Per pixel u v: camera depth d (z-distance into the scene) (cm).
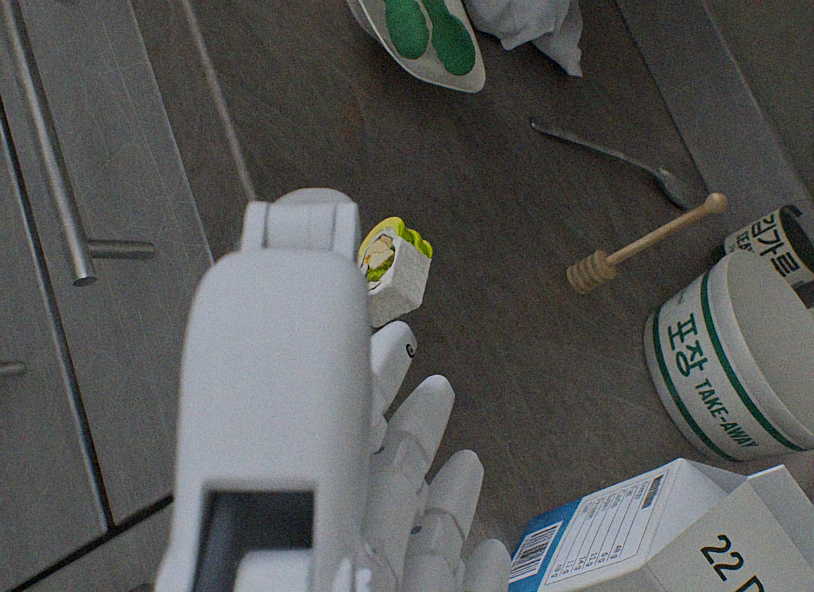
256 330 9.1
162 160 48.5
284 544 9.4
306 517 9.0
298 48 49.9
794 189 80.3
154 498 49.8
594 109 75.4
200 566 8.2
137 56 49.8
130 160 50.5
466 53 55.8
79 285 46.0
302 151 46.2
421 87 57.4
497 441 46.7
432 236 50.9
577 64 74.4
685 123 86.7
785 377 67.3
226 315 9.2
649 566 34.6
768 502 35.2
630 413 57.4
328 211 11.8
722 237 82.8
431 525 20.9
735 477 36.3
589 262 58.4
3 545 61.7
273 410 8.7
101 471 53.4
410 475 20.7
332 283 9.5
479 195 56.4
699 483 38.6
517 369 50.9
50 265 56.7
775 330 67.8
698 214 54.2
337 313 9.3
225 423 8.6
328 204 12.2
